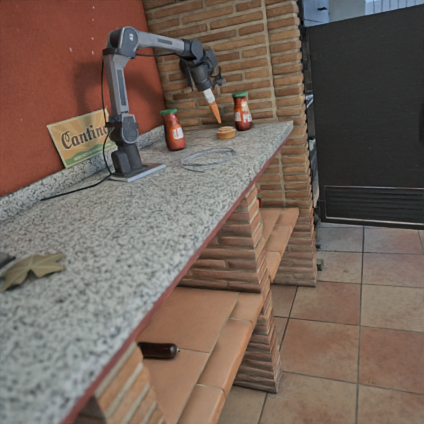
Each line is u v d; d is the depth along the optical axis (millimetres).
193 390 876
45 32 1115
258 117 1630
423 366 1391
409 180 1597
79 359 433
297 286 1981
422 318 1616
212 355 969
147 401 579
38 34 1091
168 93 1732
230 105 1654
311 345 1579
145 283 564
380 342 1532
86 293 566
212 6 1493
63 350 453
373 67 1471
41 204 1045
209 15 1508
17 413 375
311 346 1574
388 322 1628
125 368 527
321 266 2060
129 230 766
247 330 1037
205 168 1108
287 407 1327
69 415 425
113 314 504
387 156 1597
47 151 1122
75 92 1228
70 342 465
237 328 1048
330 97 1603
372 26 1411
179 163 1217
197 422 796
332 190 1802
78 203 996
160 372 944
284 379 1441
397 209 1692
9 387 410
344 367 1446
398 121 1514
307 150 1725
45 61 1115
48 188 1100
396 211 1694
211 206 814
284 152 1663
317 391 1367
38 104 1091
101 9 1346
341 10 6229
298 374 1453
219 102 1662
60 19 1169
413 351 1462
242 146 1291
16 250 767
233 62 1564
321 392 1361
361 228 2448
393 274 1937
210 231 770
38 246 767
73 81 1220
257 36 1485
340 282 1951
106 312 511
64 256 690
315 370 1456
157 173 1146
